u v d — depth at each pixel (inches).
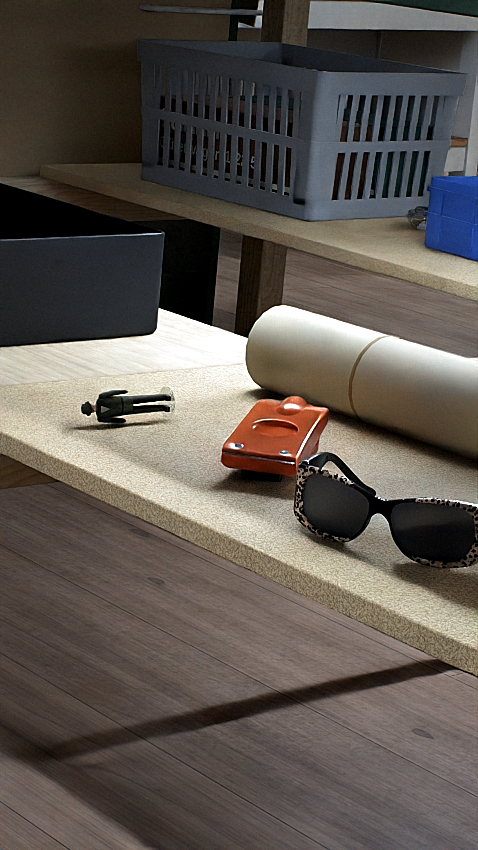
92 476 60.97
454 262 102.31
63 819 70.16
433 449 67.04
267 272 134.80
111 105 128.83
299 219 111.25
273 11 131.15
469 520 54.70
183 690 82.31
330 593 53.29
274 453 61.02
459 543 54.88
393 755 77.88
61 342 77.38
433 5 43.10
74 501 105.63
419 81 112.78
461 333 155.56
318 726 79.96
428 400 66.22
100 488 60.71
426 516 54.99
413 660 87.81
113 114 129.09
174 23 130.27
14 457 64.09
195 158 117.23
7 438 64.30
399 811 73.12
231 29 133.17
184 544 100.40
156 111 118.31
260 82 111.41
